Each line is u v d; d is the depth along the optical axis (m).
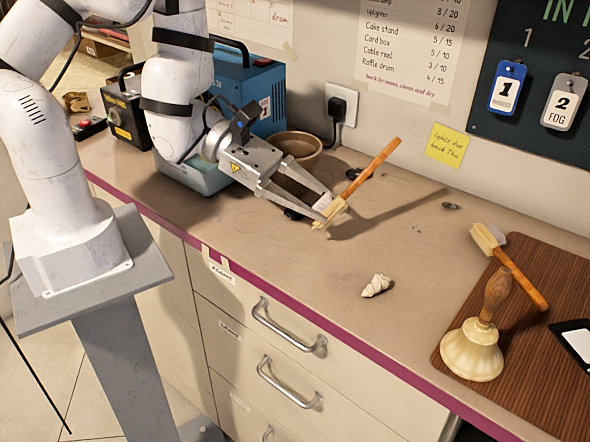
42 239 0.637
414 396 0.653
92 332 0.743
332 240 0.800
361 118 0.994
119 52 4.283
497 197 0.878
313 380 0.827
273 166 0.762
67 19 0.622
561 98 0.685
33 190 0.590
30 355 1.661
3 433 1.434
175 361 1.314
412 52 0.846
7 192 1.602
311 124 1.097
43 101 0.540
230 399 1.168
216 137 0.736
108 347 0.779
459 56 0.794
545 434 0.529
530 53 0.710
